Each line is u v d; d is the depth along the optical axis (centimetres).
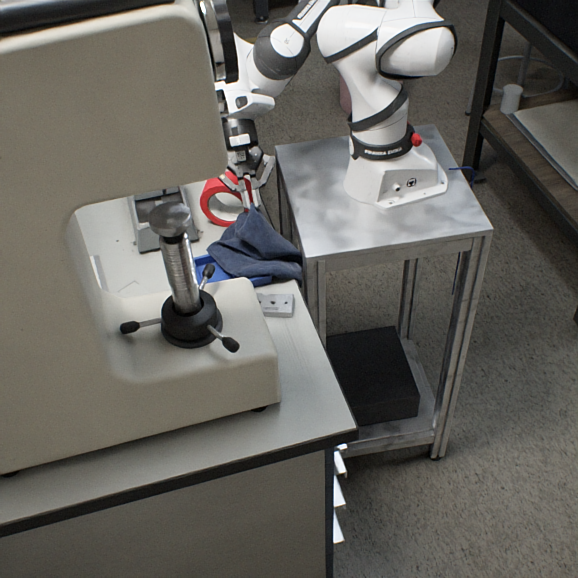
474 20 396.2
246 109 138.1
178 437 121.0
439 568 190.1
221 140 83.1
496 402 224.8
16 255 86.2
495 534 195.7
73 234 96.7
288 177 162.1
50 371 101.6
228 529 136.8
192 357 112.2
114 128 78.0
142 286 146.0
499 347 239.6
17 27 69.1
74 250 93.4
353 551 194.5
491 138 269.2
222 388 115.1
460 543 194.5
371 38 129.7
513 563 190.0
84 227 159.6
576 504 200.4
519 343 240.3
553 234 275.7
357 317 251.9
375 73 138.5
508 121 269.5
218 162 84.7
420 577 188.8
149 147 80.8
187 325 111.1
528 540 194.1
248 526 138.1
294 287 143.6
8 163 77.5
